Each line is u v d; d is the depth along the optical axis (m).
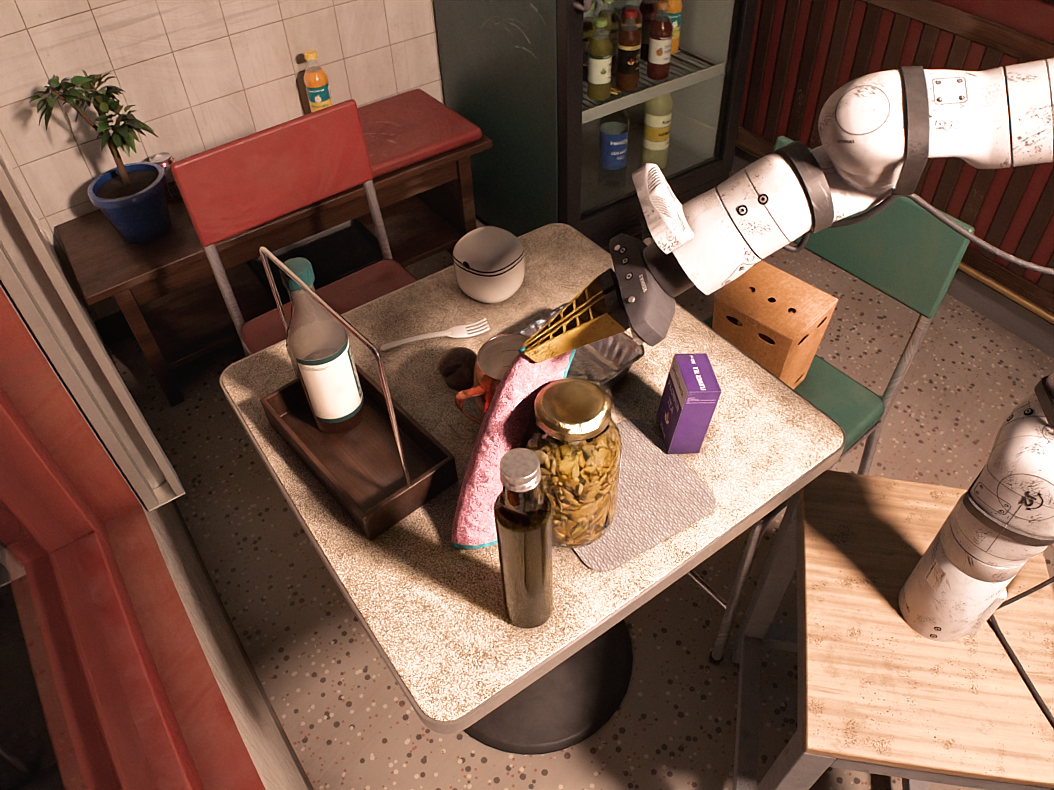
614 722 1.400
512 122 2.104
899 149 0.500
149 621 0.979
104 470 1.039
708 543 0.815
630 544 0.814
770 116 2.462
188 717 0.887
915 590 0.858
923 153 0.495
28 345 0.871
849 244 1.235
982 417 1.887
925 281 1.150
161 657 0.943
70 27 1.672
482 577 0.797
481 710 0.705
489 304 1.111
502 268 1.056
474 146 2.077
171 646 0.954
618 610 0.765
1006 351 2.054
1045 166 1.791
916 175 0.520
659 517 0.837
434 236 2.308
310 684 1.473
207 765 0.846
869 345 2.090
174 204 1.935
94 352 0.929
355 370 0.905
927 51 1.910
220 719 0.885
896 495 1.017
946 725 0.795
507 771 1.345
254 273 2.215
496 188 2.358
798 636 0.929
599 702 1.411
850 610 0.902
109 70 1.780
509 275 1.071
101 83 1.644
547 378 0.733
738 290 1.220
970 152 0.491
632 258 0.637
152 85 1.862
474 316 1.094
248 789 0.827
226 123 2.036
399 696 1.451
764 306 1.191
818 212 0.558
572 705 1.406
